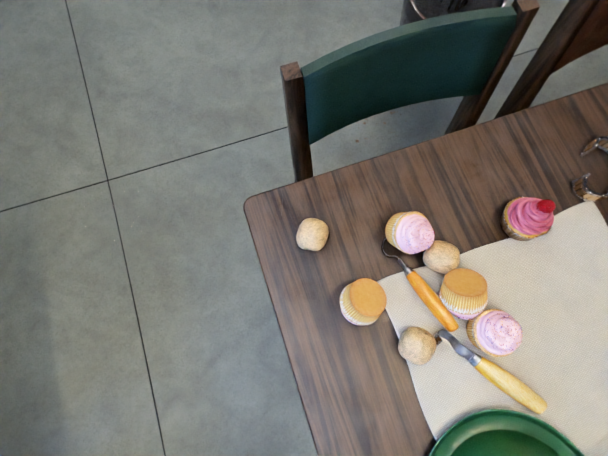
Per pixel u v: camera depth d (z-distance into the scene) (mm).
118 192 1434
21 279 1355
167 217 1407
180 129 1498
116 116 1515
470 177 634
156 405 1246
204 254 1370
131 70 1568
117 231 1396
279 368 1270
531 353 563
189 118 1510
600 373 556
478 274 546
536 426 532
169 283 1345
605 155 641
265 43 1595
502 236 608
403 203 624
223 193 1429
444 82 690
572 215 614
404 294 586
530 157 642
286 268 599
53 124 1508
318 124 669
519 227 569
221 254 1370
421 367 559
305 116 637
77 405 1250
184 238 1386
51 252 1378
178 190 1434
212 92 1539
